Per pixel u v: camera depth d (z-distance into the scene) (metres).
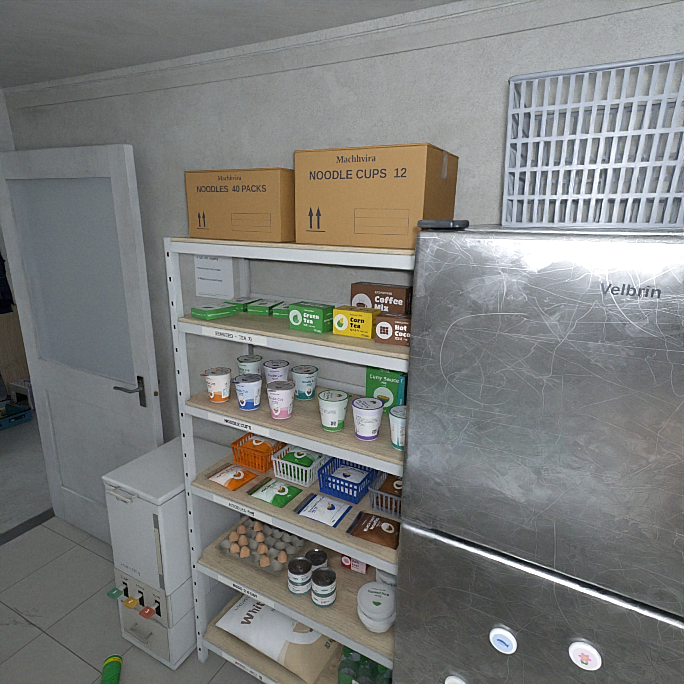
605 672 0.742
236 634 1.837
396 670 0.956
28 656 1.954
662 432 0.624
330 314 1.364
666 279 0.583
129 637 1.980
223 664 1.914
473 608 0.832
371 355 1.197
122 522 1.804
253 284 1.824
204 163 1.802
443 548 0.833
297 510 1.516
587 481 0.685
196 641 1.958
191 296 2.007
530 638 0.791
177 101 1.794
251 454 1.799
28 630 2.070
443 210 1.234
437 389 0.766
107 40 1.594
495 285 0.683
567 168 0.765
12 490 3.075
